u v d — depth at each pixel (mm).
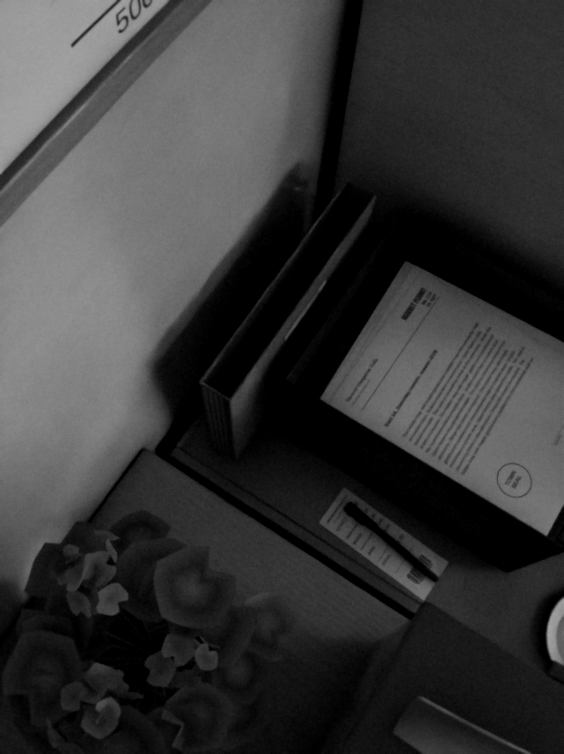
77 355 620
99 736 491
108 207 535
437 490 814
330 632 849
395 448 780
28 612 584
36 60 372
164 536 681
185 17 458
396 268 924
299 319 830
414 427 845
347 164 917
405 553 923
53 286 526
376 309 902
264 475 964
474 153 780
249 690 617
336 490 960
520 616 909
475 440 842
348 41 795
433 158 822
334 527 942
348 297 873
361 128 849
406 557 923
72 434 703
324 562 967
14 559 744
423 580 922
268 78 662
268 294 802
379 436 781
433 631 582
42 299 522
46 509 749
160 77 503
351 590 867
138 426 866
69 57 394
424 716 544
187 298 780
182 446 976
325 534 939
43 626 577
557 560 936
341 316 898
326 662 837
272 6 591
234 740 618
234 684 613
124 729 528
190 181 634
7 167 399
